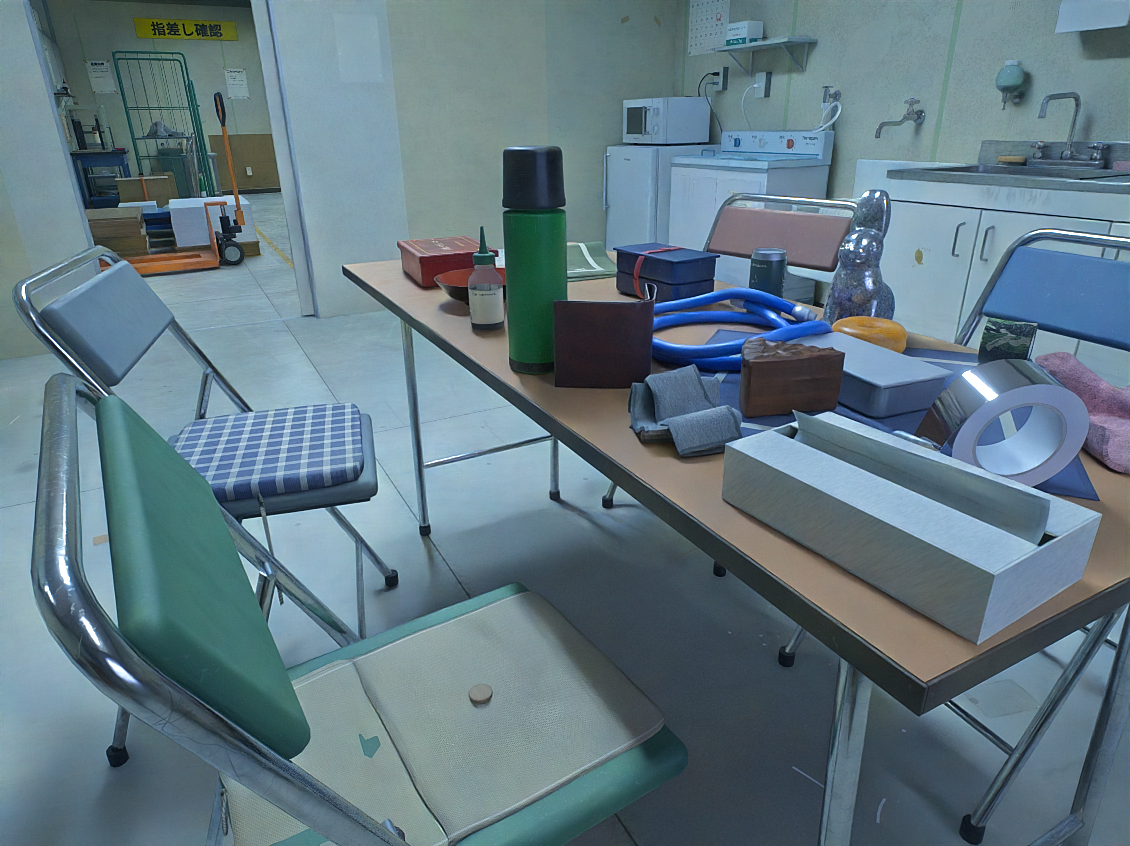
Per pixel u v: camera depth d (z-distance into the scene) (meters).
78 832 1.097
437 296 1.308
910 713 1.284
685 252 1.218
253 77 11.117
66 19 9.875
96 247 1.211
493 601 0.874
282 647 1.479
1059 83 2.616
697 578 1.674
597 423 0.745
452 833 0.586
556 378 0.844
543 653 0.783
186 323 3.959
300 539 1.864
